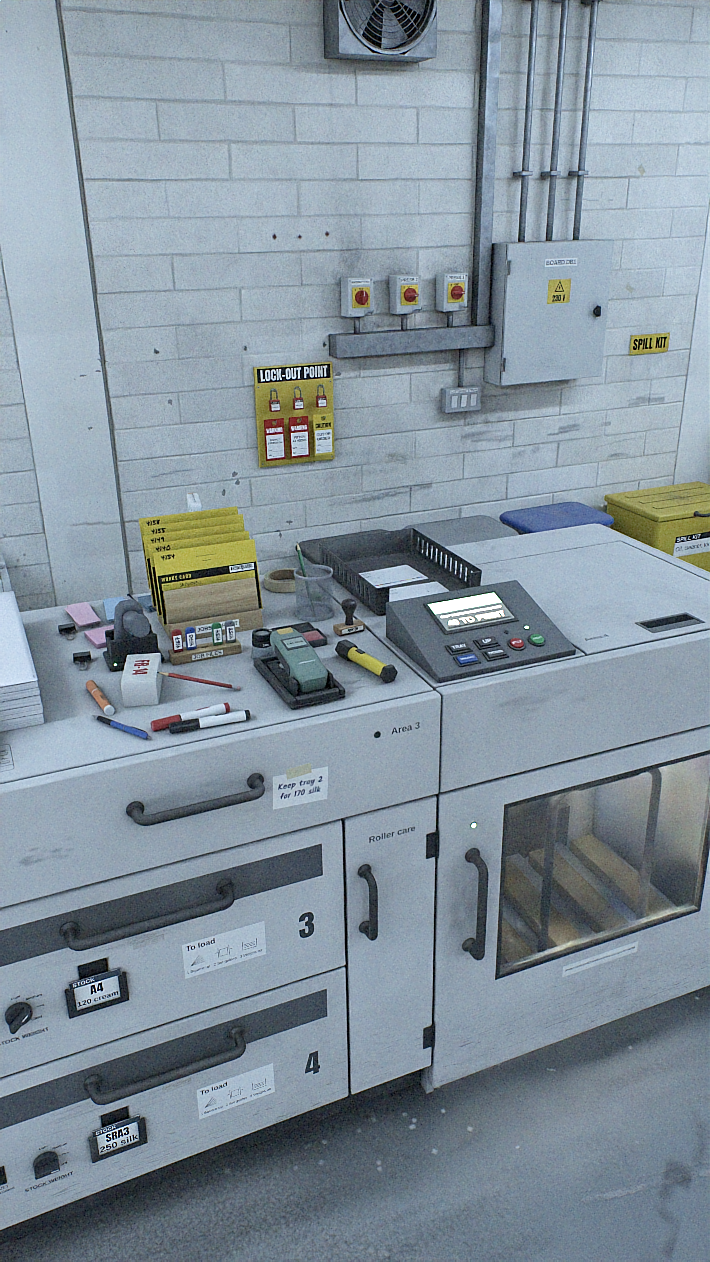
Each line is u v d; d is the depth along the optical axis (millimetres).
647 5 3530
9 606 1902
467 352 3741
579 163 3585
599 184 3706
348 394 3610
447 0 3249
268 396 3477
